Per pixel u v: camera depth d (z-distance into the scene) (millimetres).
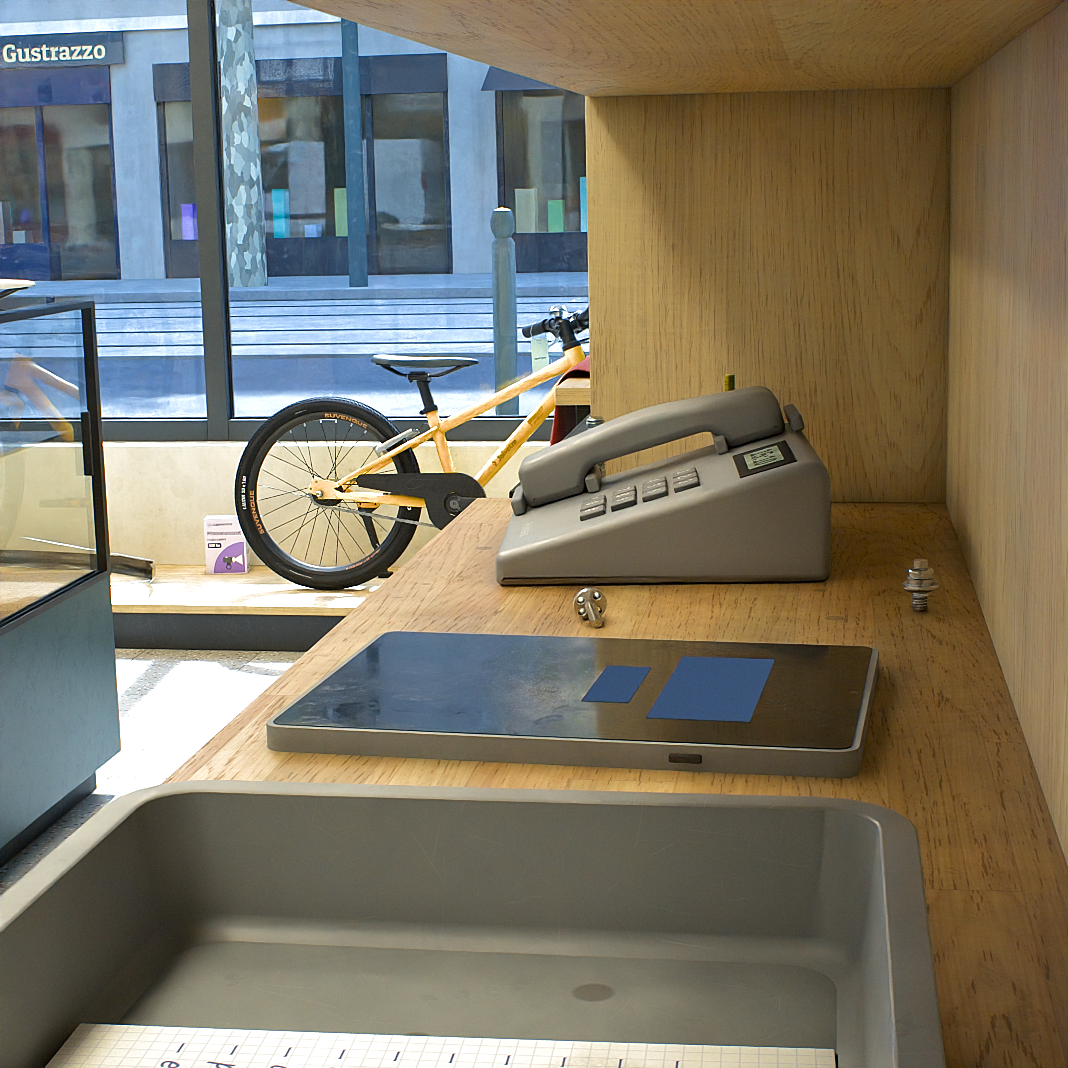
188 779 778
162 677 4497
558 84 1190
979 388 1073
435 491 4751
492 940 590
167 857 600
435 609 1079
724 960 575
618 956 580
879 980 480
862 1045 504
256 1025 537
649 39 824
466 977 567
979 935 599
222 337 5195
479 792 595
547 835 587
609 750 780
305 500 5147
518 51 882
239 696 4315
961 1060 514
